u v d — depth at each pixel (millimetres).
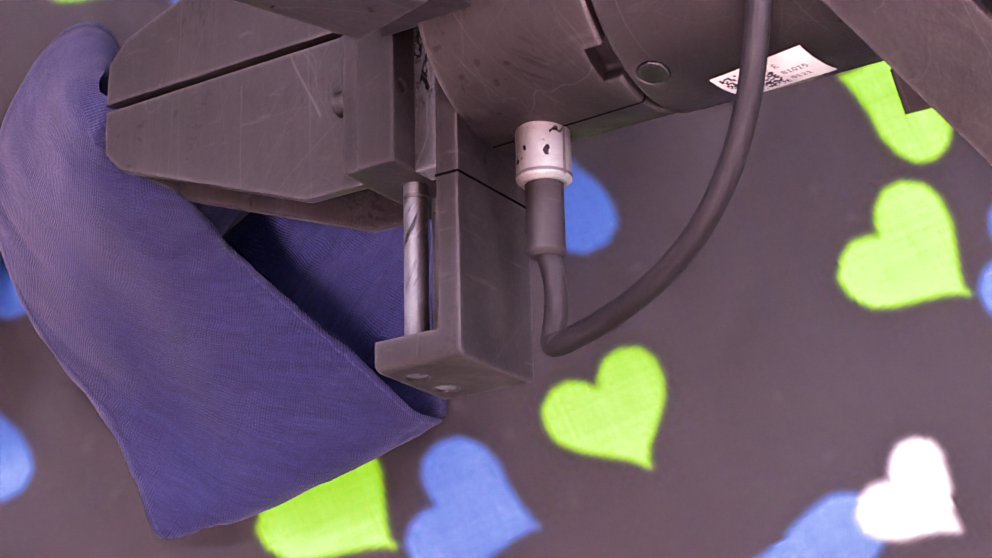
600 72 407
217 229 521
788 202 604
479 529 580
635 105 413
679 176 605
